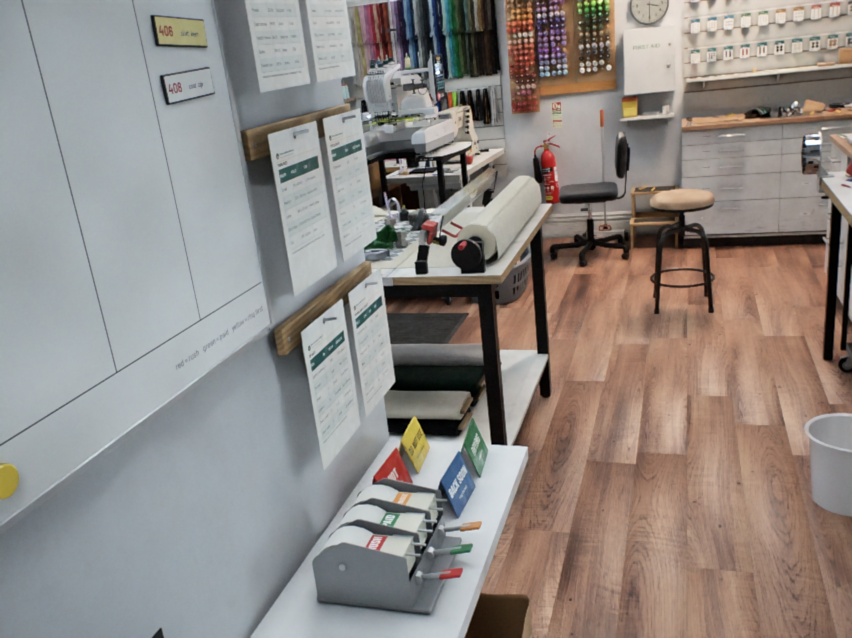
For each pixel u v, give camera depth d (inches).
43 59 28.76
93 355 31.08
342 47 50.94
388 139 207.30
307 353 46.18
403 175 227.61
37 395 28.43
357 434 58.02
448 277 104.95
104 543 32.95
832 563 98.38
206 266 38.32
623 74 242.84
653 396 146.56
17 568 28.74
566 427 138.82
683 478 119.65
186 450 38.28
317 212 47.45
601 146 246.41
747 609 92.41
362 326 53.98
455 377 130.02
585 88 246.68
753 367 153.72
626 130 248.00
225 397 41.48
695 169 227.27
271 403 46.05
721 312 183.45
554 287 214.87
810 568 97.92
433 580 45.03
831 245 146.24
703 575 98.70
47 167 28.90
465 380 128.68
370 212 55.37
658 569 100.64
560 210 262.52
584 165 255.35
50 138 29.04
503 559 105.86
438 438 120.77
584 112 249.90
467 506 52.61
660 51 232.26
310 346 46.54
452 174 219.64
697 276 210.36
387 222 131.32
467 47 251.75
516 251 112.88
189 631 38.55
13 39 27.51
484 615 63.84
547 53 246.60
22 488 27.81
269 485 45.83
